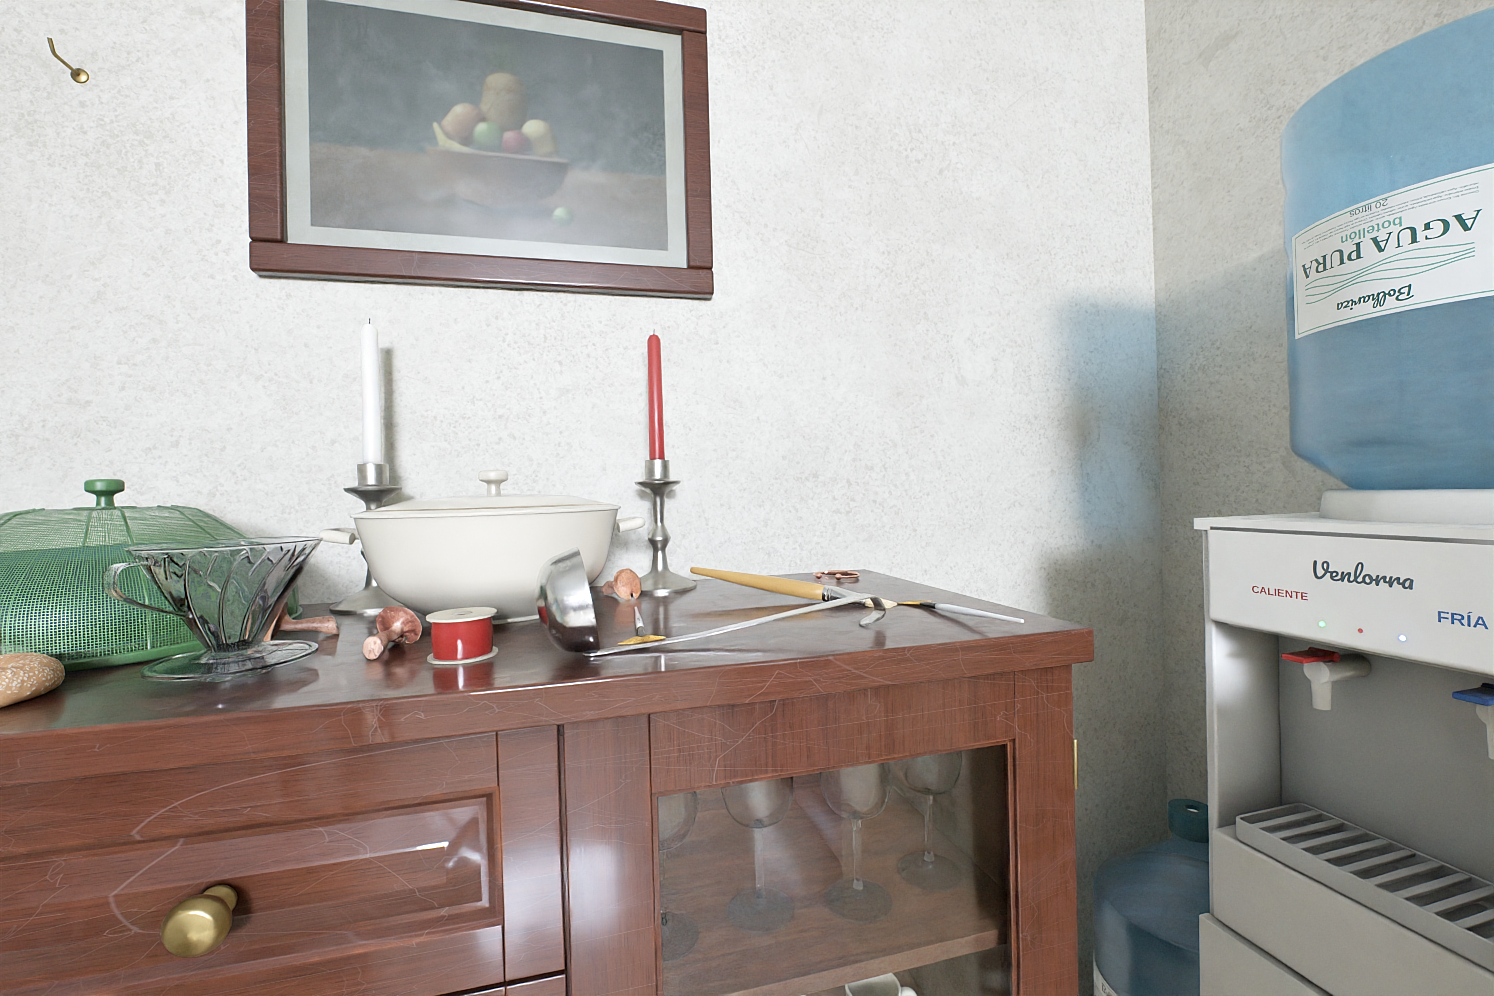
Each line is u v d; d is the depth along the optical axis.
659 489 0.820
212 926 0.357
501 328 0.854
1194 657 1.088
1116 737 1.116
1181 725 1.115
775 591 0.720
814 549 0.969
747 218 0.945
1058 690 0.545
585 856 0.441
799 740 0.483
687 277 0.896
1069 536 1.092
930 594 0.729
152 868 0.379
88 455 0.733
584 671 0.449
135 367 0.746
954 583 1.033
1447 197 0.509
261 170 0.760
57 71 0.727
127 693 0.421
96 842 0.369
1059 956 0.544
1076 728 1.094
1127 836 1.122
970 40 1.048
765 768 0.476
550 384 0.870
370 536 0.586
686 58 0.898
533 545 0.596
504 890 0.427
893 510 1.005
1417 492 0.549
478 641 0.489
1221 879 0.676
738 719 0.470
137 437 0.746
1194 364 1.074
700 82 0.903
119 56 0.743
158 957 0.382
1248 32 0.969
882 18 1.006
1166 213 1.117
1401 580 0.519
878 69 1.003
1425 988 0.508
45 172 0.723
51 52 0.692
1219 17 1.012
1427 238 0.519
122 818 0.371
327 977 0.399
